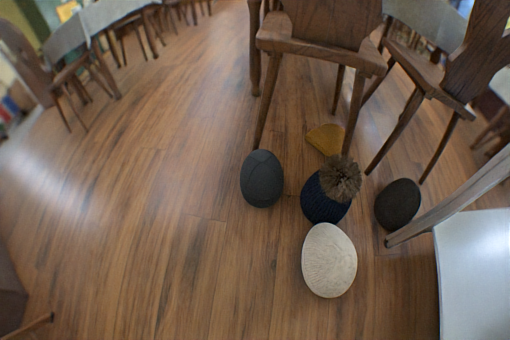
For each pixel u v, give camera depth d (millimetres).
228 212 612
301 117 876
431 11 317
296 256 526
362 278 466
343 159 451
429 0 289
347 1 245
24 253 353
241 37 1583
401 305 381
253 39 710
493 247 210
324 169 465
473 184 178
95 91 1250
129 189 655
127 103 1024
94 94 1215
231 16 2248
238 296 460
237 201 634
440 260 261
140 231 558
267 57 1278
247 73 1128
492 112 1067
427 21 358
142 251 518
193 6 1810
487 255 207
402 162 721
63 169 715
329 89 1034
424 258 456
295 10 300
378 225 562
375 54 351
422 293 380
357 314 401
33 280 301
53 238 464
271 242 554
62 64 717
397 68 1421
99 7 552
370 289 440
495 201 497
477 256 221
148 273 478
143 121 896
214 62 1250
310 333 388
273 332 397
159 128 854
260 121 593
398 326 339
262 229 578
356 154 747
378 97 1027
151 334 361
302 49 351
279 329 402
